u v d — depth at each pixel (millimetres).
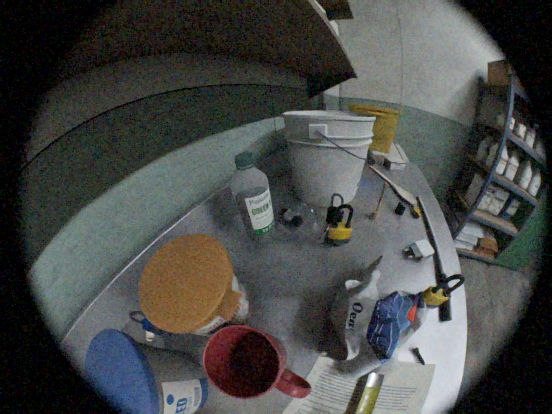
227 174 372
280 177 578
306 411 71
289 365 135
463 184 873
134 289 175
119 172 151
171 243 163
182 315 93
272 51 256
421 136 976
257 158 460
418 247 237
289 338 170
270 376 119
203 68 210
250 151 423
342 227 276
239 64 276
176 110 206
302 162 355
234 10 84
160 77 151
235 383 85
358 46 794
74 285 69
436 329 113
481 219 573
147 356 62
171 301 102
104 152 119
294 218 348
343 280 240
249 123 384
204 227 322
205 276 127
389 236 301
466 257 804
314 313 199
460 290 141
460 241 822
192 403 51
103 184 129
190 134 251
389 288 206
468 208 682
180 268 134
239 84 311
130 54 79
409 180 498
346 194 384
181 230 268
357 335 136
